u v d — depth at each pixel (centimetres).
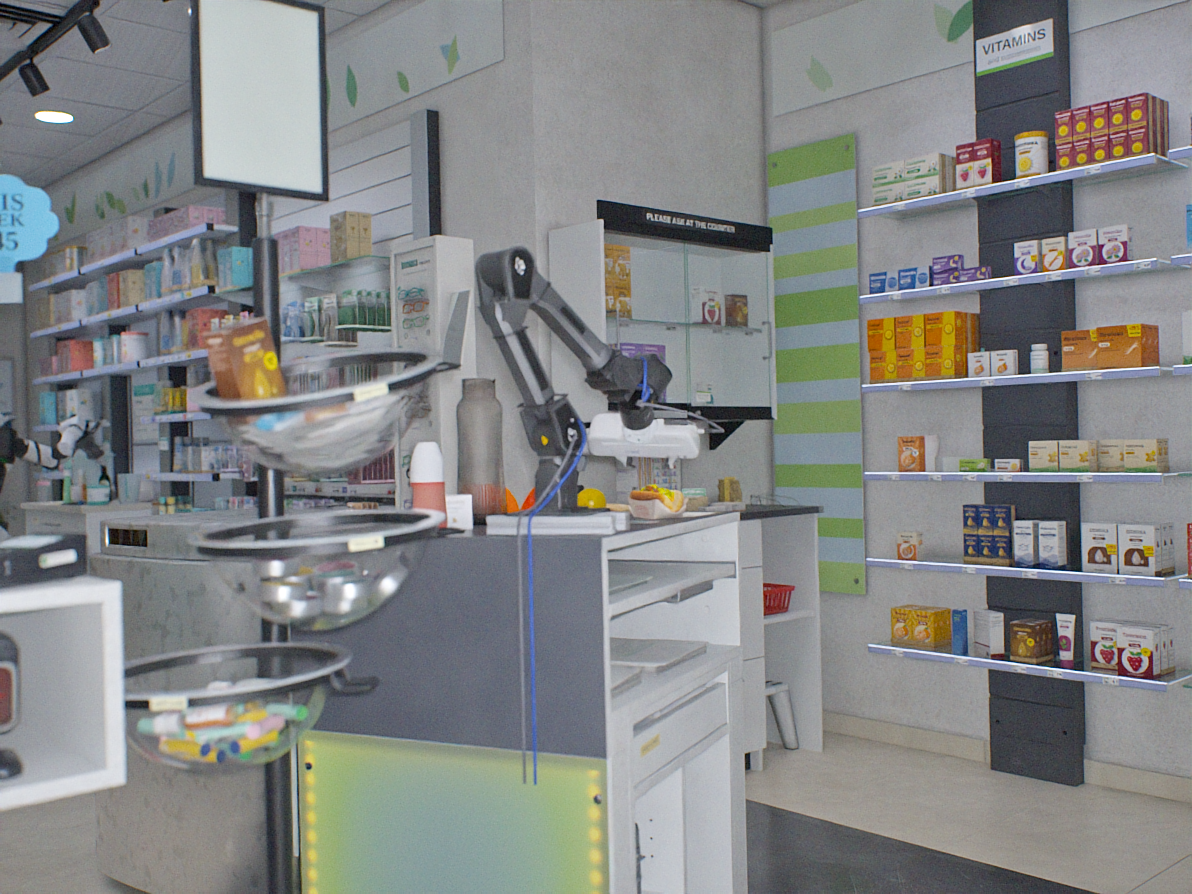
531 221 405.0
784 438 477.4
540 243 404.4
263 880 280.6
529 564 182.9
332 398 144.8
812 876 311.4
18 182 170.0
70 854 342.3
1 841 355.4
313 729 204.6
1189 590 364.8
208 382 574.7
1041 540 376.3
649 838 212.4
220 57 171.3
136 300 608.1
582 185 417.7
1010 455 399.1
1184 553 365.7
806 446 469.4
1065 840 334.4
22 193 170.0
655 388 207.1
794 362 473.0
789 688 444.1
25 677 154.5
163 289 572.2
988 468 390.3
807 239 467.2
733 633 241.8
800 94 470.4
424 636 194.9
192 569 289.2
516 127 410.1
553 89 409.4
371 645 199.3
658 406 203.0
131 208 664.2
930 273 405.2
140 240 610.0
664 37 446.5
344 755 202.4
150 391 643.7
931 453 413.5
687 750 213.8
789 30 473.9
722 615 242.8
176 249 569.3
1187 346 342.4
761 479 480.3
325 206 501.3
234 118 172.6
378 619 198.6
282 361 481.6
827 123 461.8
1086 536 366.1
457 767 192.9
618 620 252.5
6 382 798.3
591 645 182.2
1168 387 368.3
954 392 423.1
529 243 406.0
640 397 206.4
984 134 404.0
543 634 185.6
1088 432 387.3
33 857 340.5
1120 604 380.6
